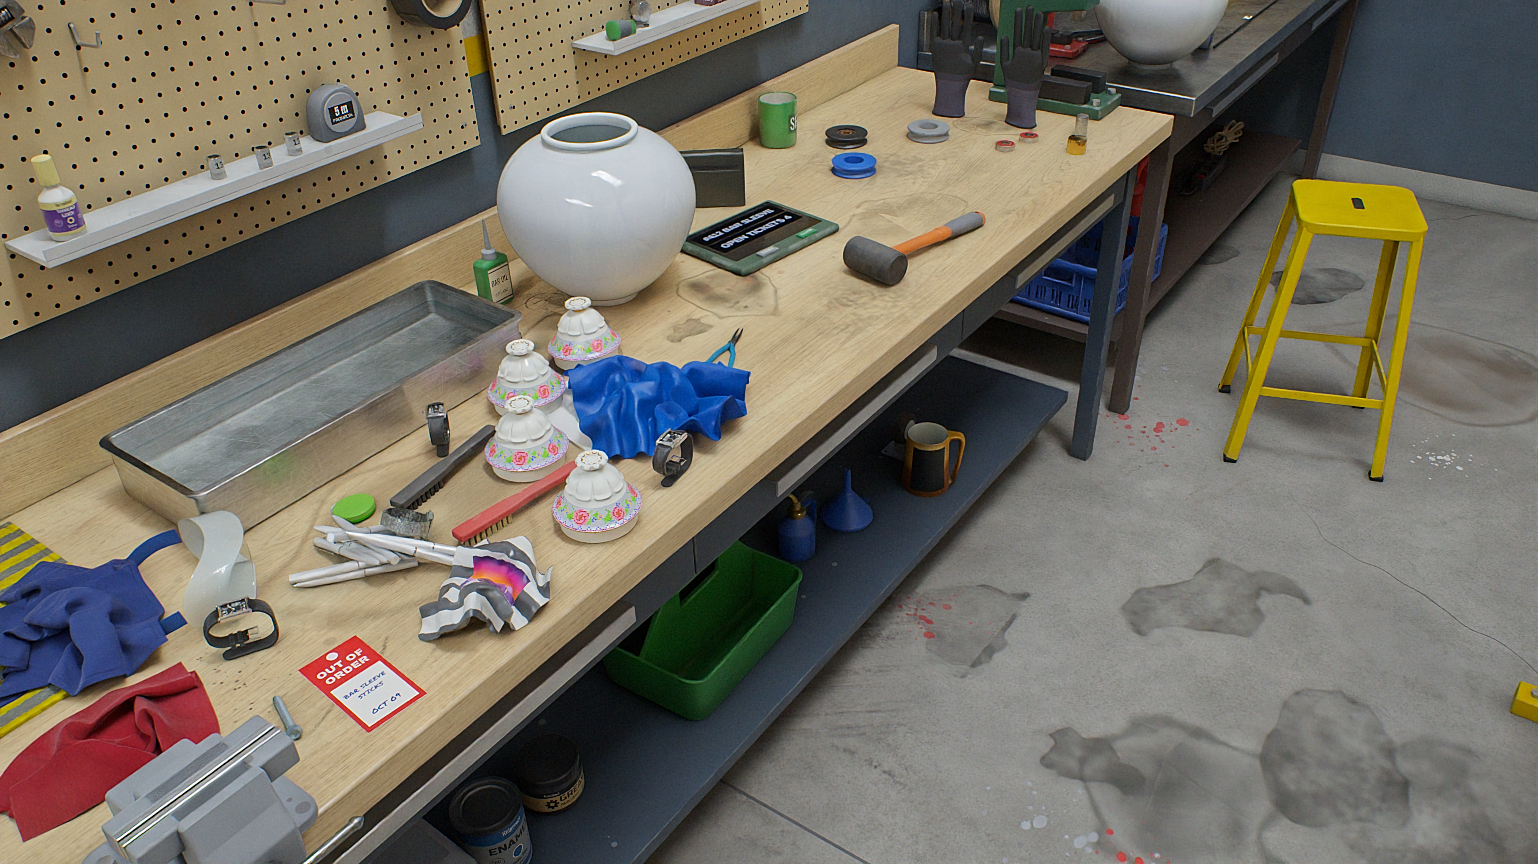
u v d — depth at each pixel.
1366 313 3.677
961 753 2.268
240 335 1.656
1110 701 2.369
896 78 2.846
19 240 1.366
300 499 1.486
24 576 1.365
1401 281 3.850
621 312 1.882
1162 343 3.552
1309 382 3.349
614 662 2.133
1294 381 3.356
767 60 2.512
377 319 1.743
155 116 1.461
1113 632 2.532
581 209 1.707
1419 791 2.169
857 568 2.436
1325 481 2.961
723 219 2.138
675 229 1.788
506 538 1.412
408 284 1.874
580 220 1.710
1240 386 3.340
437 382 1.612
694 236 2.077
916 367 1.933
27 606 1.279
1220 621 2.552
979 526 2.844
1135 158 2.453
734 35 2.355
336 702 1.196
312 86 1.625
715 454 1.547
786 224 2.111
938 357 2.071
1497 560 2.697
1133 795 2.176
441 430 1.525
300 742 1.155
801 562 2.456
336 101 1.599
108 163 1.433
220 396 1.568
